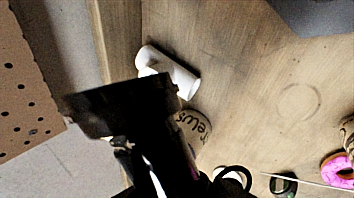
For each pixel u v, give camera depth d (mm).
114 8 244
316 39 251
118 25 263
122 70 312
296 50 267
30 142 223
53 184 315
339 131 316
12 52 169
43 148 266
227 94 348
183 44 308
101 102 59
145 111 66
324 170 368
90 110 57
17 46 170
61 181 329
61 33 219
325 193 458
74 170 347
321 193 462
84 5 228
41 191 298
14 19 160
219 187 113
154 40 318
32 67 189
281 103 329
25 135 214
